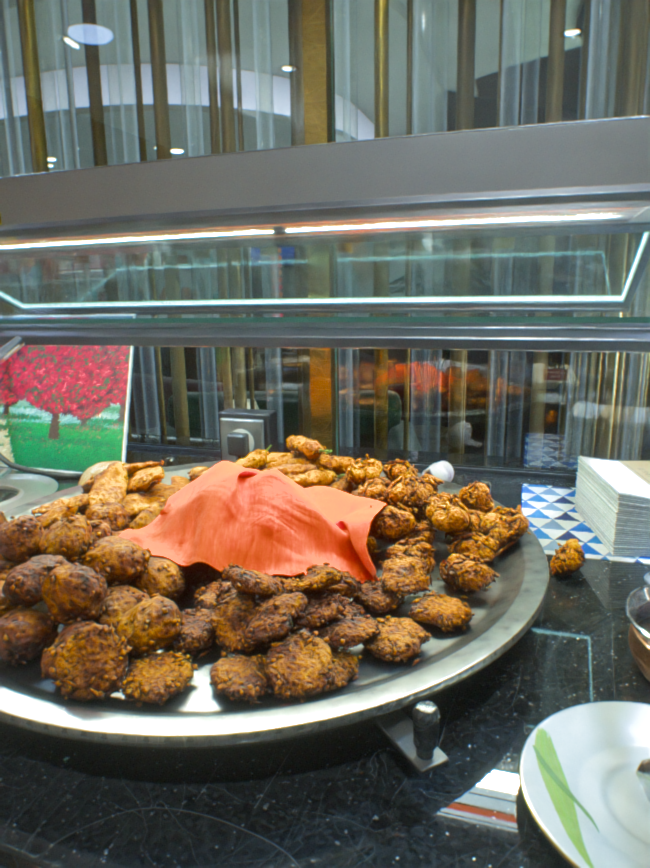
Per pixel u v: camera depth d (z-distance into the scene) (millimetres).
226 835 360
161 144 1303
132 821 370
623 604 618
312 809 378
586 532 802
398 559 551
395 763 415
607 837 341
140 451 1266
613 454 1415
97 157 1353
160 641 447
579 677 503
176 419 1443
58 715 378
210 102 1325
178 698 418
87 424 1102
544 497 941
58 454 1121
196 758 422
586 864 316
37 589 477
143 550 532
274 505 610
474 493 689
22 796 389
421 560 553
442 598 526
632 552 725
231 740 361
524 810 373
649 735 416
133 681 417
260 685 411
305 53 991
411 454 1207
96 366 1101
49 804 383
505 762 413
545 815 349
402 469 797
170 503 660
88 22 1290
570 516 860
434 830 361
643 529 717
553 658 530
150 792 392
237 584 462
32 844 355
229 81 1237
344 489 796
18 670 451
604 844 334
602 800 368
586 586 658
